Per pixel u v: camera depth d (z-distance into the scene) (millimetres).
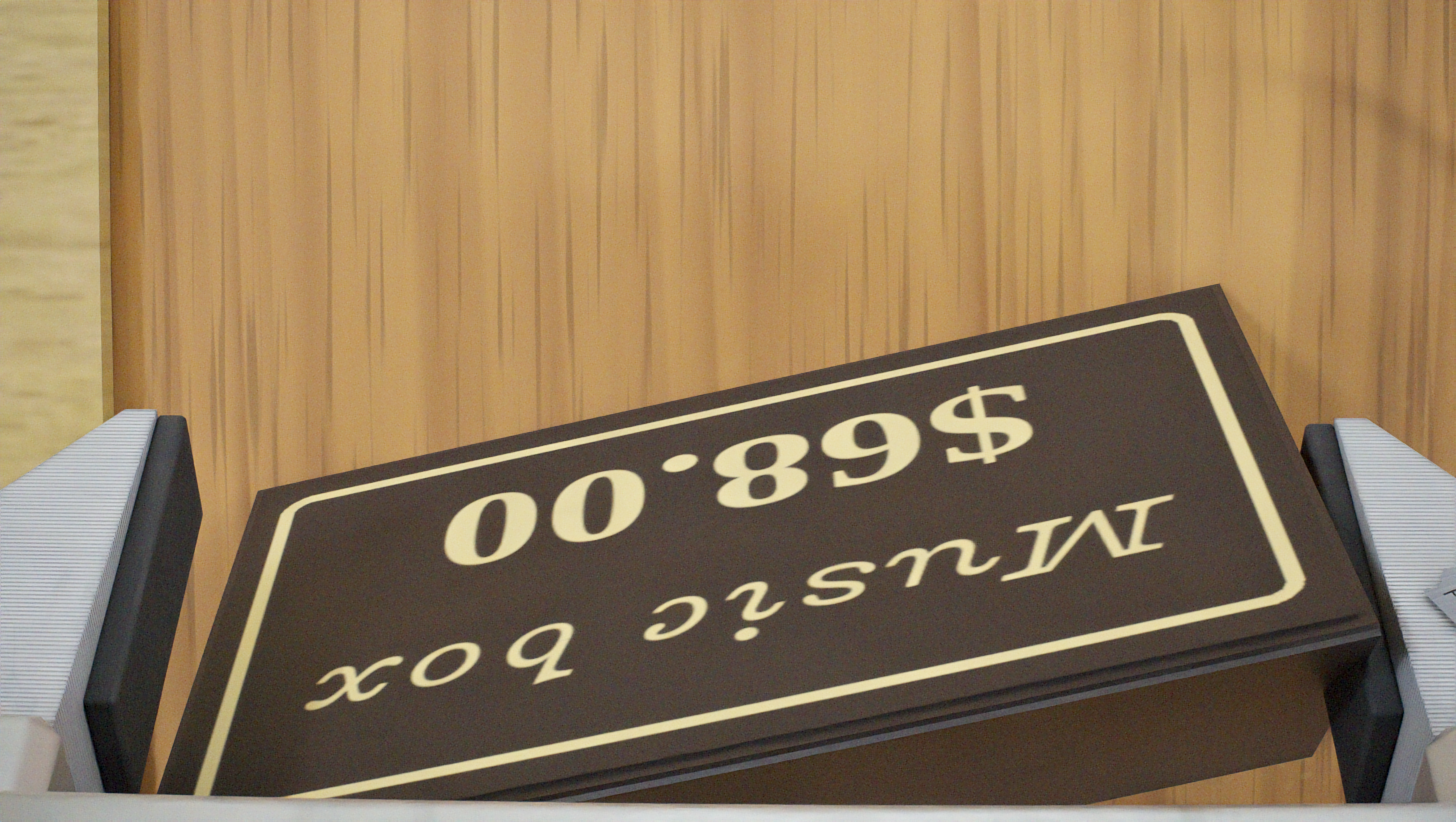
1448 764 139
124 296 198
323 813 118
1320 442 168
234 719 166
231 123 197
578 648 164
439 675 165
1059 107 192
